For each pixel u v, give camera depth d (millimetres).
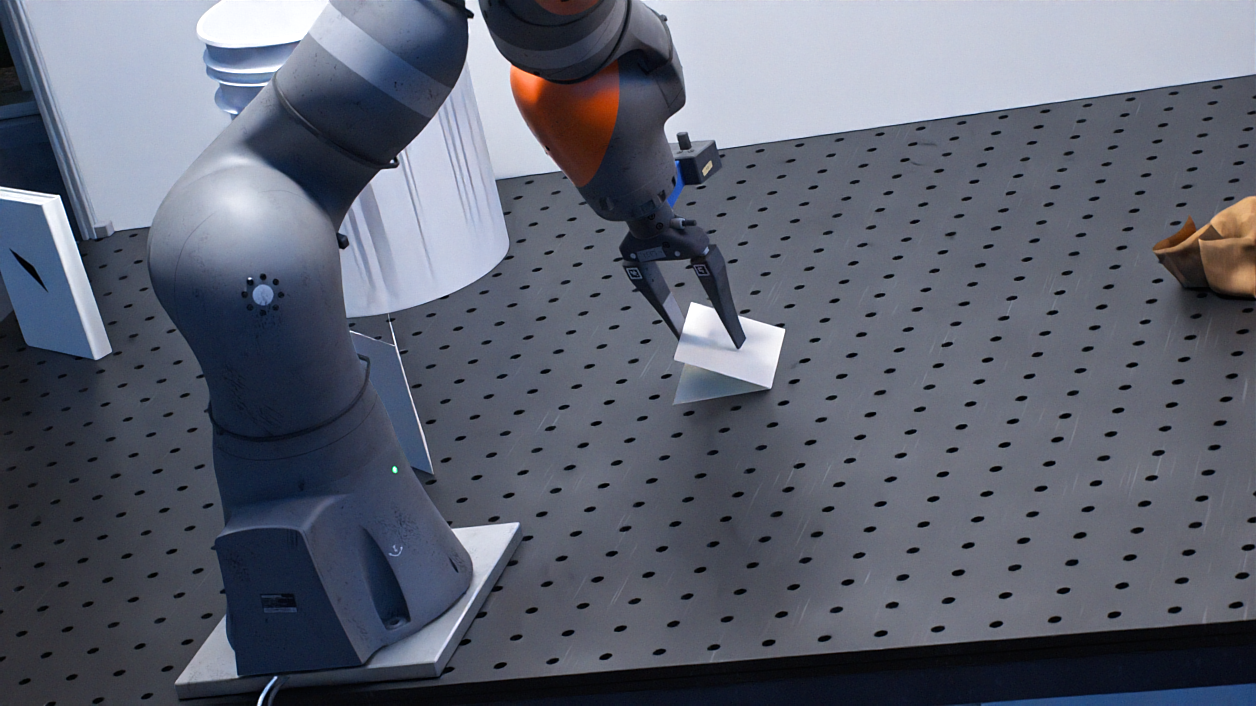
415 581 3093
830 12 4045
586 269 3893
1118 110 3942
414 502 3117
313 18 4064
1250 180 3644
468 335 3792
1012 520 3040
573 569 3170
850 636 2913
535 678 2989
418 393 3669
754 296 3689
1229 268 3355
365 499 3068
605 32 3149
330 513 3048
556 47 3127
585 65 3168
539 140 3332
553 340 3715
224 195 2977
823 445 3287
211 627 3249
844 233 3797
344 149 3004
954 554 3007
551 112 3283
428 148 3867
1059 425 3199
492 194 3977
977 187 3826
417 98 2980
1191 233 3441
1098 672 2846
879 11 4028
